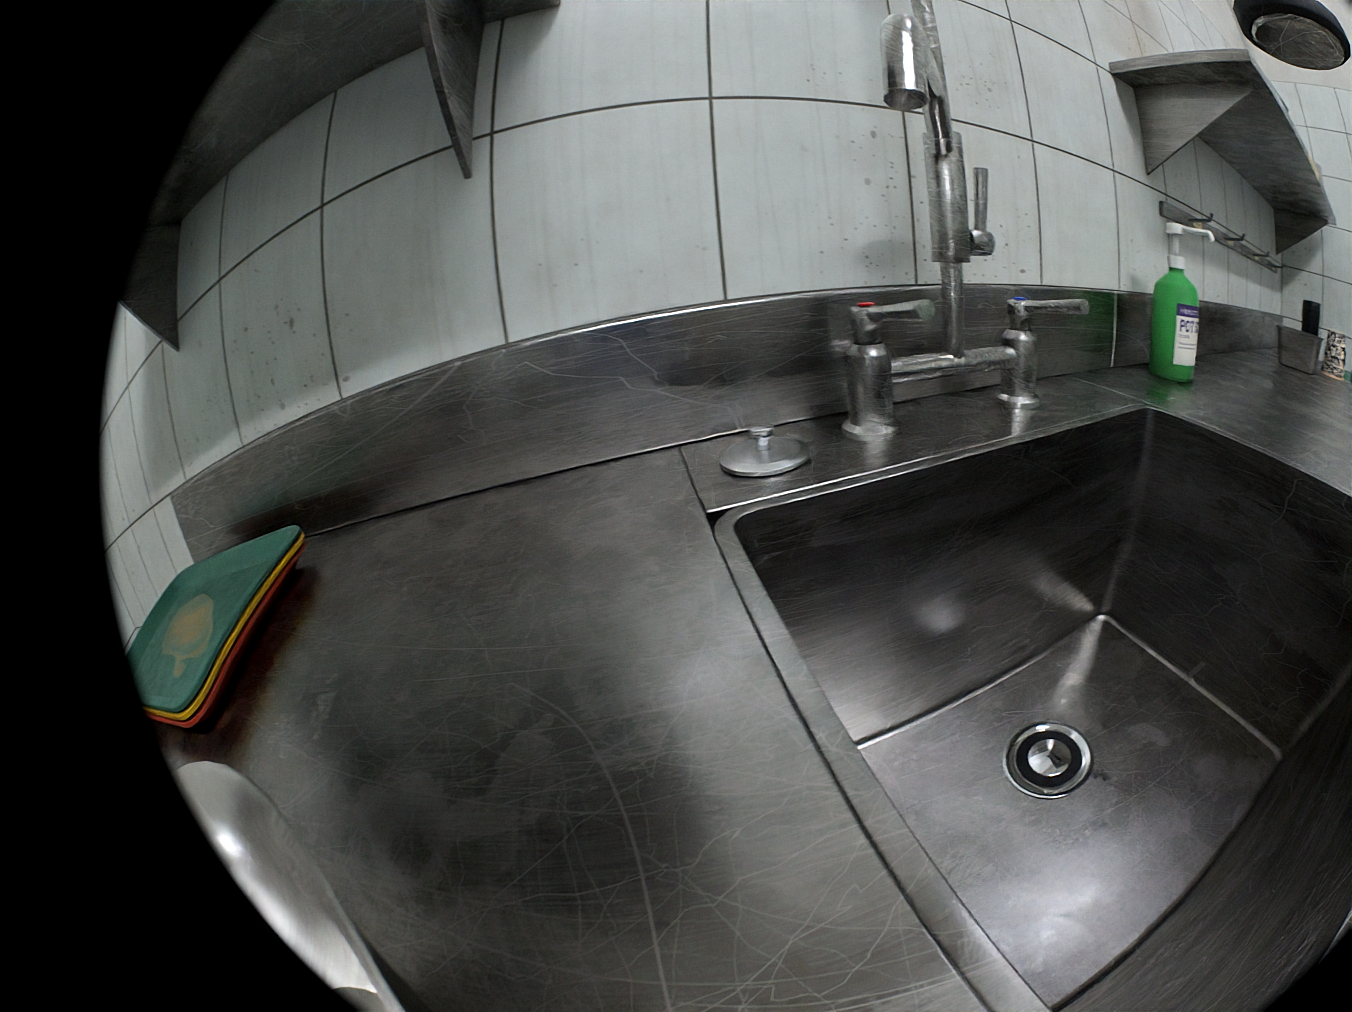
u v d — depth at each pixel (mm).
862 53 348
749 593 223
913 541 360
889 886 89
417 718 131
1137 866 221
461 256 294
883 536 347
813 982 61
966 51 378
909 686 423
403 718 128
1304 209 667
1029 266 514
